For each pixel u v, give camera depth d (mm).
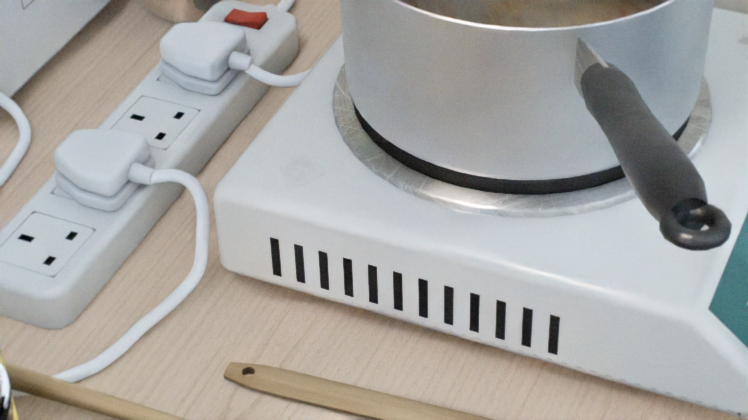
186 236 917
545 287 778
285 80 969
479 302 802
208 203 939
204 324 860
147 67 1049
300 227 823
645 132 655
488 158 796
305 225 821
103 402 798
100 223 886
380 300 831
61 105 1019
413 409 800
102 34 1081
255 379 820
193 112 963
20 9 986
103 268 878
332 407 805
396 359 836
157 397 819
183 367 835
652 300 760
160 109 966
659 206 625
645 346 773
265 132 869
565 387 818
